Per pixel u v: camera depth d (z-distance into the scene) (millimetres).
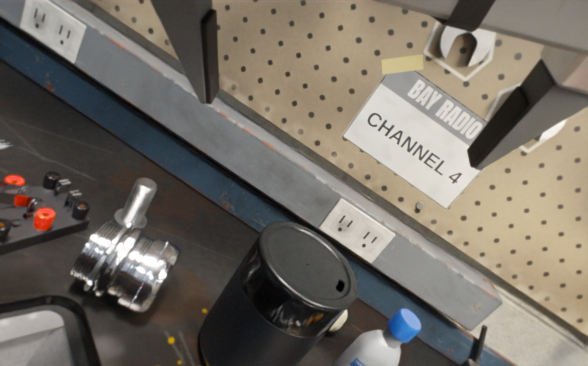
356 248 419
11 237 257
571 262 408
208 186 462
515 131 110
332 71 394
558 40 66
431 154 400
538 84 102
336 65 391
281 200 421
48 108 432
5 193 246
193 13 95
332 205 411
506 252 419
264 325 232
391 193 424
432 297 423
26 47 451
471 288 410
